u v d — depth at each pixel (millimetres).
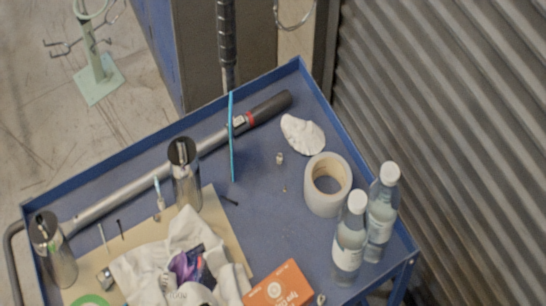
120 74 2543
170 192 1212
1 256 2072
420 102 1626
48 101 2470
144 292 1049
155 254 1127
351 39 1890
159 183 1223
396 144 1832
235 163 1244
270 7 2155
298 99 1347
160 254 1130
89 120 2415
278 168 1246
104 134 2377
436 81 1500
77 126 2398
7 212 2173
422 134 1668
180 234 1095
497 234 1440
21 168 2283
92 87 2503
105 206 1160
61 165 2294
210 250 1068
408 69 1619
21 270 2045
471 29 1318
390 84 1753
